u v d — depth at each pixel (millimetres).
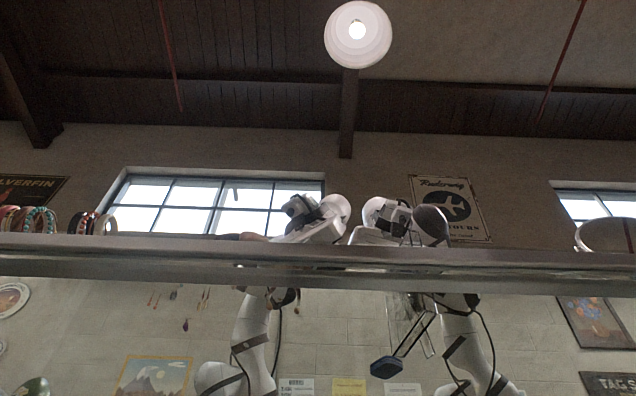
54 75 4260
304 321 2816
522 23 3910
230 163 4215
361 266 548
